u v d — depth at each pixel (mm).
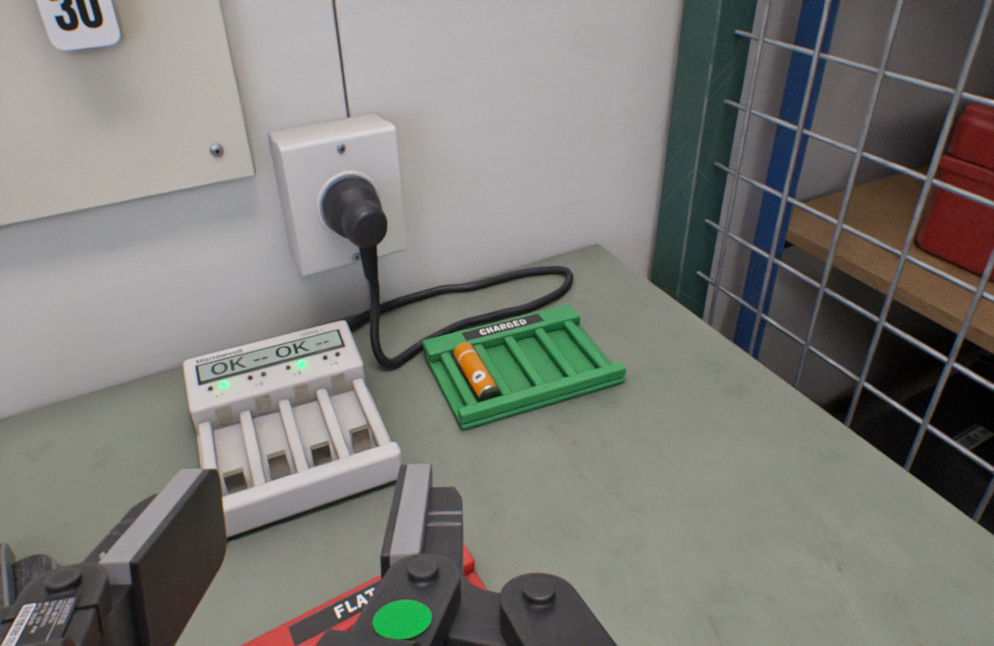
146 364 475
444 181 521
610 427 427
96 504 381
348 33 438
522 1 484
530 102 525
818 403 981
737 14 518
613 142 582
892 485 387
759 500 379
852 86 697
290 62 429
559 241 604
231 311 487
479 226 556
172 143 406
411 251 536
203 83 399
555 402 445
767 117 519
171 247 446
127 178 403
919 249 606
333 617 310
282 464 377
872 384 1037
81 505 381
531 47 504
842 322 908
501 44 492
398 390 458
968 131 539
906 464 487
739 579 339
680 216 605
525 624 99
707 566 346
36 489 391
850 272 593
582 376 447
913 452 480
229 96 409
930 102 775
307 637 302
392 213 470
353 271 519
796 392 452
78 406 448
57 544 360
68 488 391
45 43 355
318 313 521
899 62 716
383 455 376
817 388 959
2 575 313
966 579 338
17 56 352
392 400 450
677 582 338
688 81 554
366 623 99
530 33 499
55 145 378
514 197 559
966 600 329
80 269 426
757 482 390
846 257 596
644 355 486
